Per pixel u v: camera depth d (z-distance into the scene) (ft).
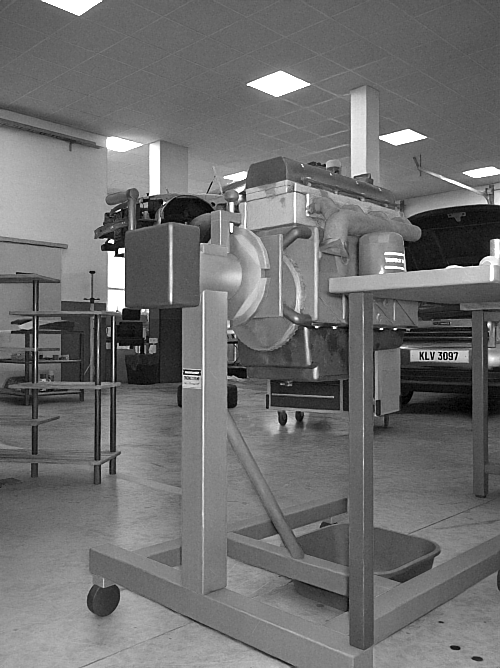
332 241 4.570
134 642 4.747
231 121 31.719
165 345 34.692
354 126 27.547
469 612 5.280
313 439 14.657
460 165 39.574
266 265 4.407
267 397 16.953
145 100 28.979
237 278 4.480
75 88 27.614
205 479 4.313
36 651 4.607
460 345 18.370
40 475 10.677
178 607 4.482
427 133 33.508
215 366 4.391
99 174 33.704
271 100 28.959
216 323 4.402
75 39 23.138
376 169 27.634
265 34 22.740
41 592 5.692
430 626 5.019
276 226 4.871
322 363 4.810
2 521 7.941
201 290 4.313
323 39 23.120
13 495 9.285
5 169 30.065
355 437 3.584
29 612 5.271
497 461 9.164
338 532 6.410
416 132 33.268
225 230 4.561
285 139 34.530
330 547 6.311
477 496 9.198
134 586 4.846
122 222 25.674
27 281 10.809
